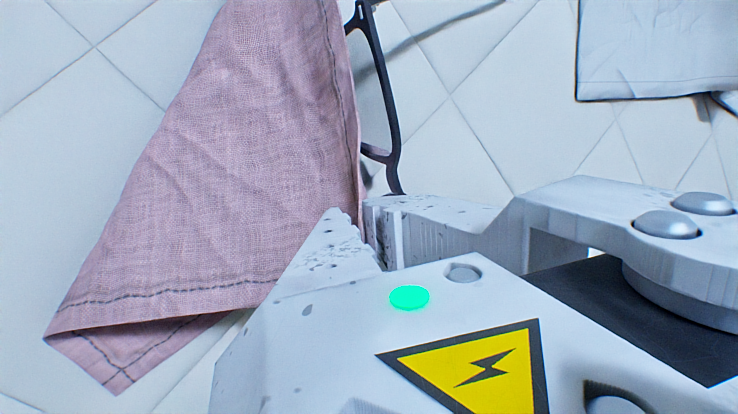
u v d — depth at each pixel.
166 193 0.134
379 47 0.137
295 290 0.055
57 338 0.138
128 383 0.158
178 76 0.151
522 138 0.248
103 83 0.140
